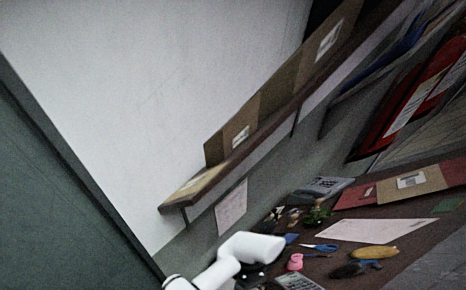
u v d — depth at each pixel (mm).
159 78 398
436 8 696
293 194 888
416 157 1487
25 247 473
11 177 398
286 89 422
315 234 691
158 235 614
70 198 471
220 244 892
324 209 683
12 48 293
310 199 829
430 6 735
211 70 453
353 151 1196
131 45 355
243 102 546
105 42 336
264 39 500
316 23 542
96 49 333
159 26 368
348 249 574
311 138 860
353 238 592
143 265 754
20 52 297
